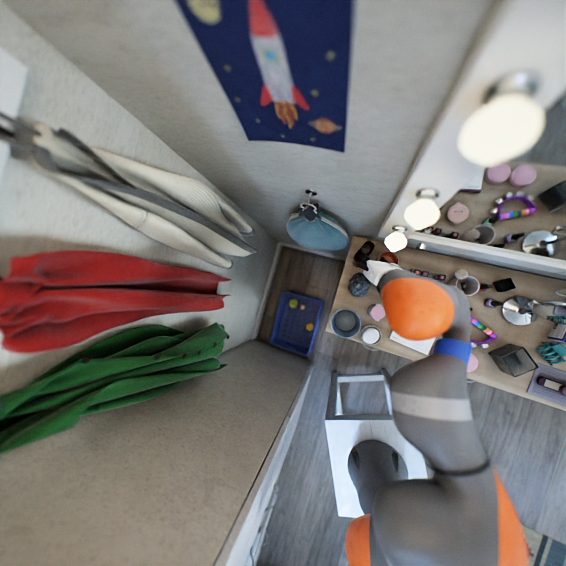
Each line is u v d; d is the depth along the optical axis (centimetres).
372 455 94.8
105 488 49.8
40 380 49.2
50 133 38.1
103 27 34.7
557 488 140.4
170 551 42.5
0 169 38.6
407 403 44.3
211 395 95.1
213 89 40.9
